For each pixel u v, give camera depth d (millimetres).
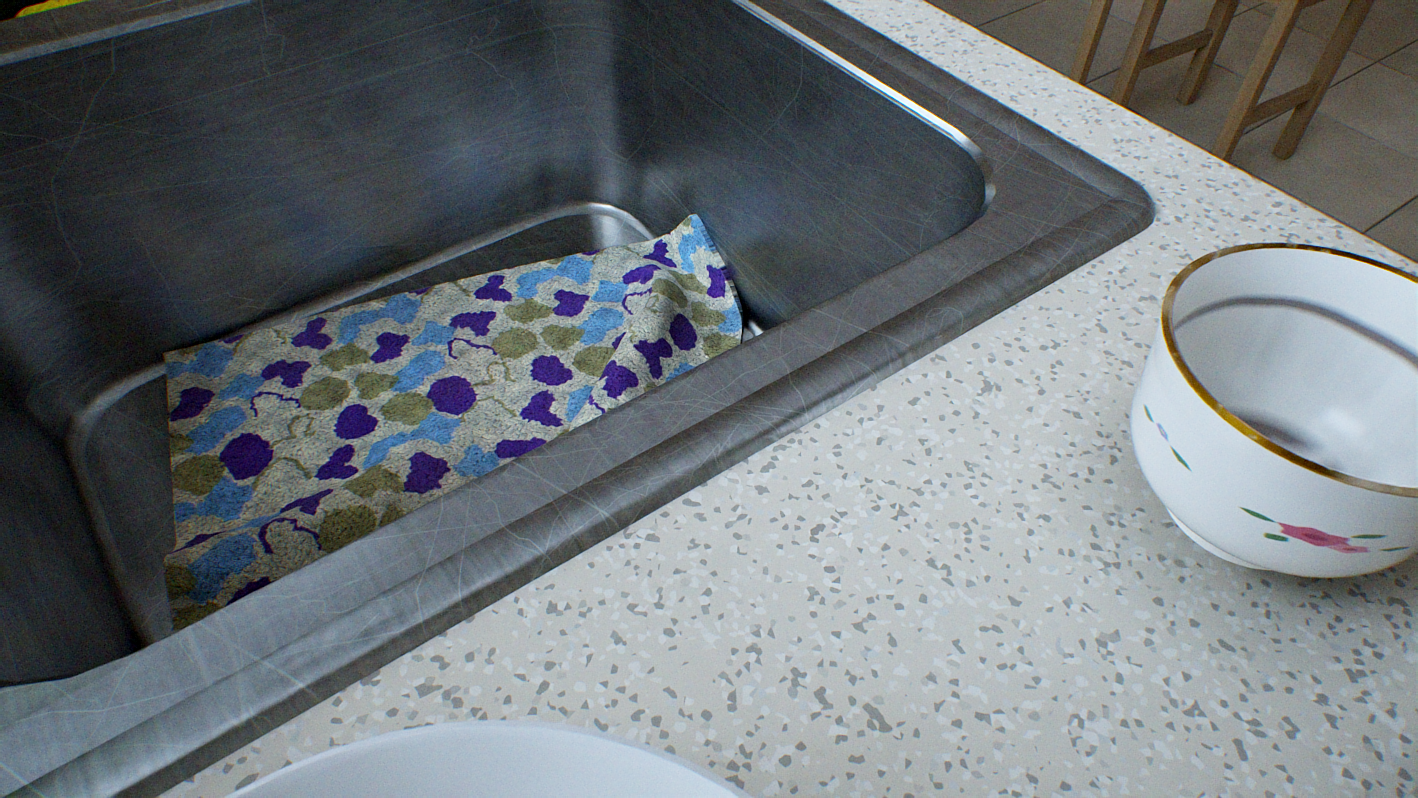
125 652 410
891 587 253
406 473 484
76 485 487
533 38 575
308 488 487
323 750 221
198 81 479
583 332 571
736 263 573
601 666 237
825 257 501
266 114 507
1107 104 420
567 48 587
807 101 465
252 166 518
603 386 512
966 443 287
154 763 215
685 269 609
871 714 230
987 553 261
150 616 444
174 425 516
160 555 466
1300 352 275
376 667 235
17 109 440
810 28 457
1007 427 292
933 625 246
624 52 580
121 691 228
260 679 229
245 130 505
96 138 466
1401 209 1895
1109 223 355
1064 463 283
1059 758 223
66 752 218
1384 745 227
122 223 495
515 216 640
